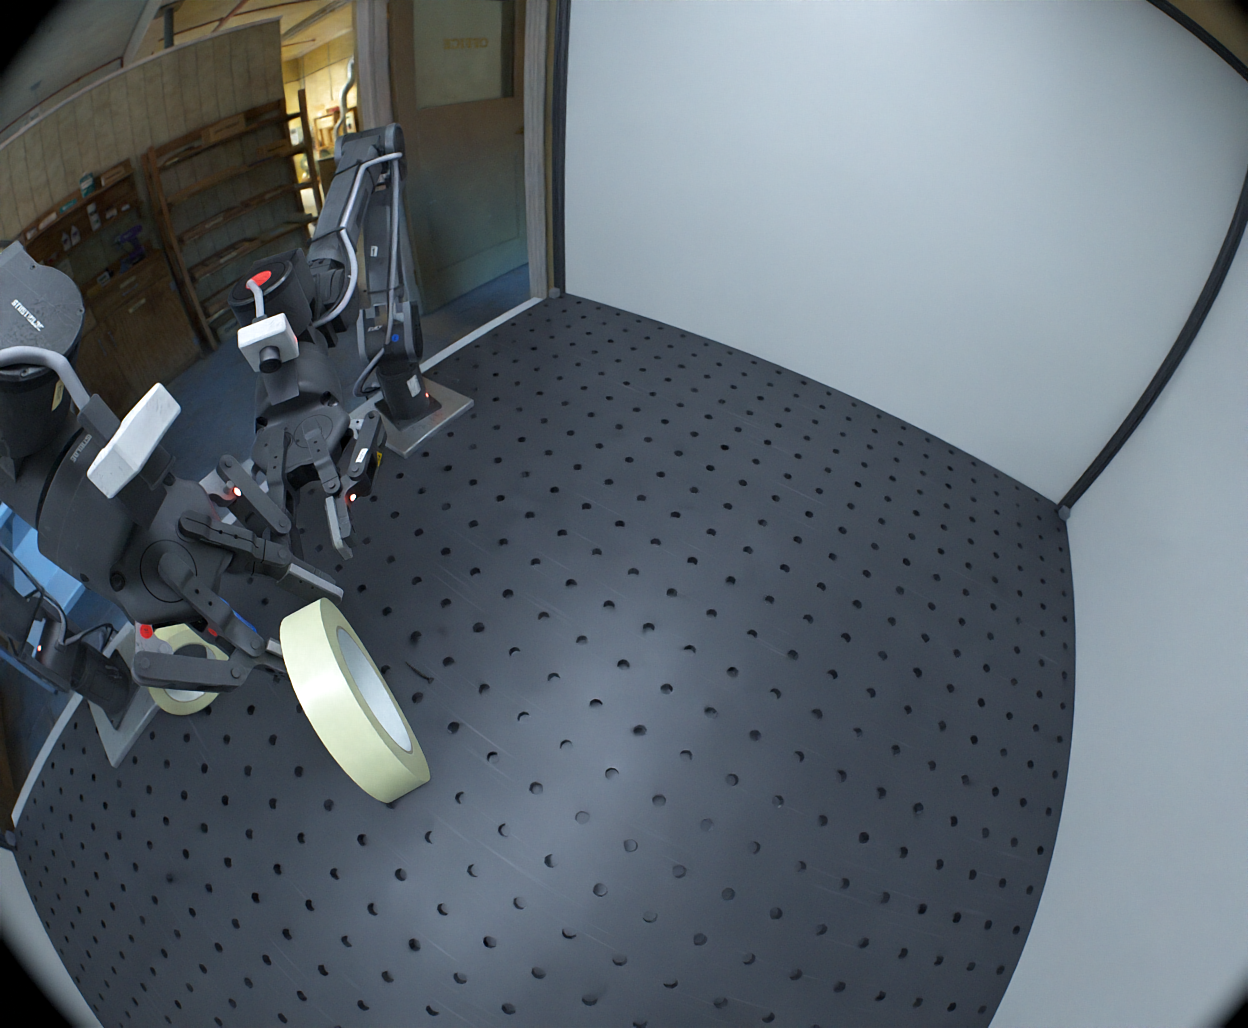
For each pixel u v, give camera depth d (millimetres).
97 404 86
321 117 5395
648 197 746
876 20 355
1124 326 437
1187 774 186
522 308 943
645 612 510
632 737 420
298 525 538
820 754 414
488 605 498
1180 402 380
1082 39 197
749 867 340
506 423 691
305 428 271
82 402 79
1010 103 344
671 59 534
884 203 559
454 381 763
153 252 1557
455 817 349
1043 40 240
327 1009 183
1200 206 232
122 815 226
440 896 297
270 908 239
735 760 410
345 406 1938
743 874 336
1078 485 626
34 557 764
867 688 462
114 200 1187
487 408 712
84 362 1331
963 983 228
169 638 301
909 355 702
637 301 921
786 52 455
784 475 671
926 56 362
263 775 330
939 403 725
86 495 99
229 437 1763
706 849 352
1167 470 393
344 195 371
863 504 640
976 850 332
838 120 502
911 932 282
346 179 376
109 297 1346
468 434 671
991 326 586
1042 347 551
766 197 648
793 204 635
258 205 2055
